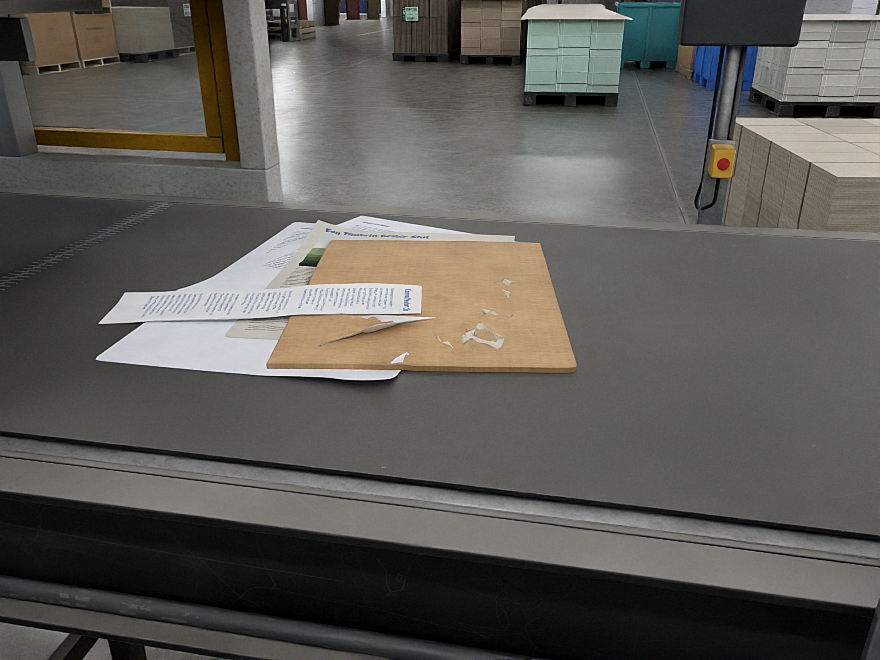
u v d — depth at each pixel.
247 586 0.440
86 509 0.399
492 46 12.619
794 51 7.276
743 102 8.468
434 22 12.896
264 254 0.746
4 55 0.754
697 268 0.713
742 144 2.768
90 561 0.457
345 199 4.629
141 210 0.899
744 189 2.738
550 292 0.646
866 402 0.483
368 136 6.586
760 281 0.681
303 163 5.575
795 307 0.626
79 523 0.446
